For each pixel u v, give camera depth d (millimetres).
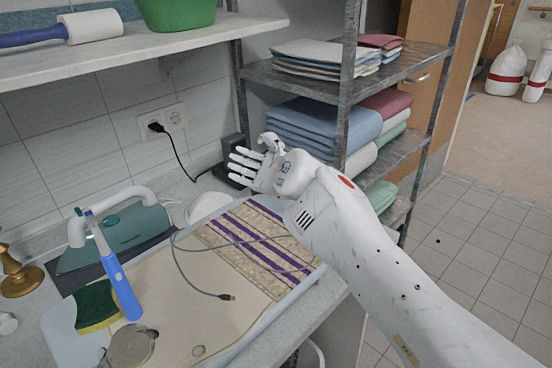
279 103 1336
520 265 1930
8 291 749
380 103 1286
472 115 3630
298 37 1269
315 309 700
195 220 920
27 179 798
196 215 921
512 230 2166
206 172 1154
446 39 1737
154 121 972
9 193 783
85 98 820
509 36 4075
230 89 1125
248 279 653
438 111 1376
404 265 366
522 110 3690
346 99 845
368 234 393
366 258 379
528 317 1663
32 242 847
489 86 4047
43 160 807
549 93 4060
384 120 1267
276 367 628
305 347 1336
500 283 1834
